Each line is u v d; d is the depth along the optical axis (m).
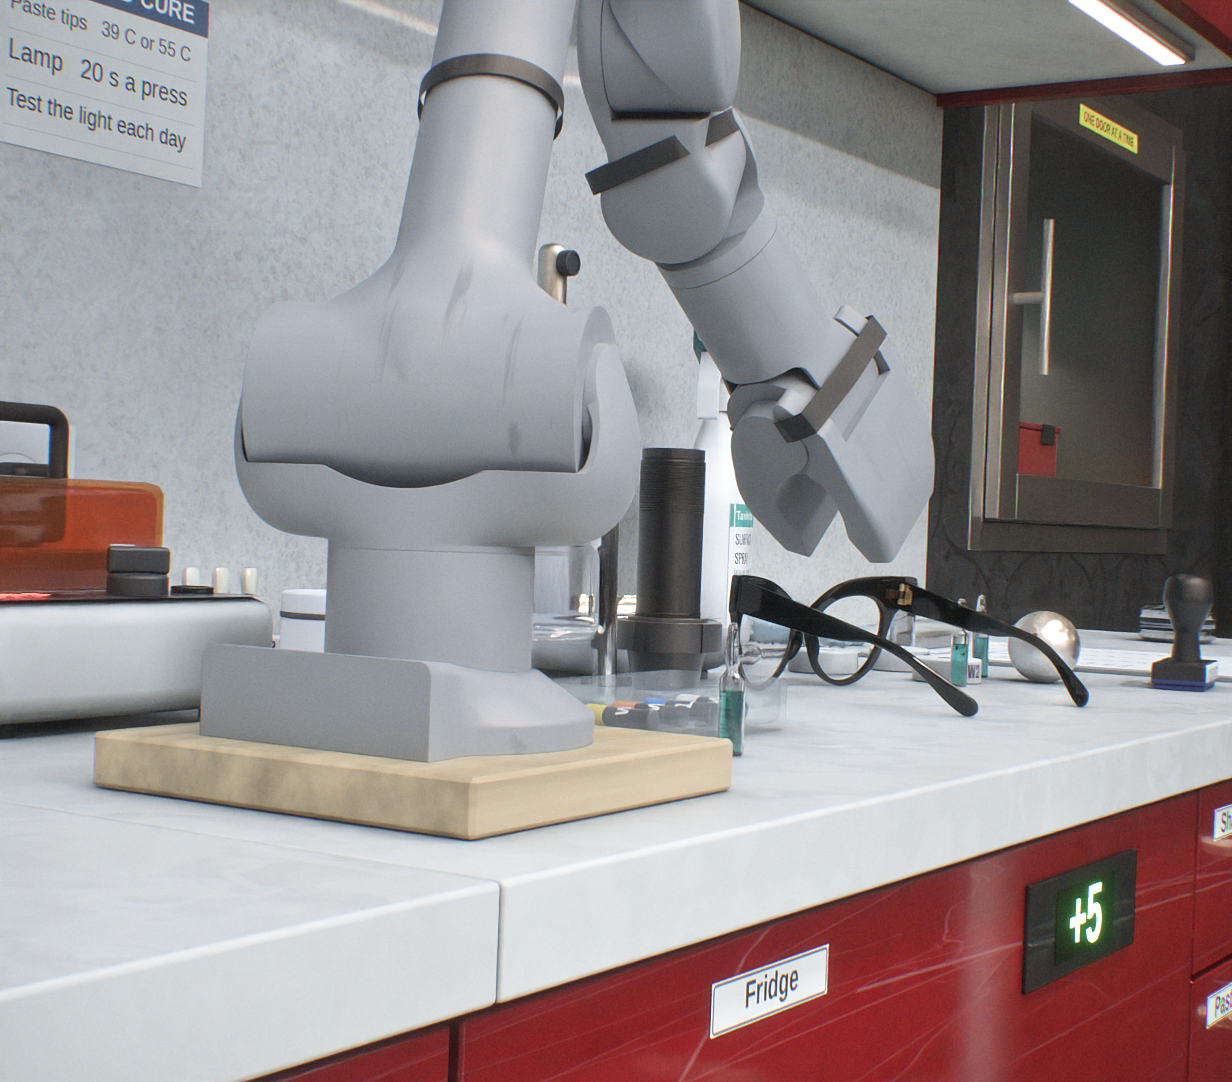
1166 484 2.584
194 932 0.407
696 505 0.971
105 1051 0.373
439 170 0.642
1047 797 0.780
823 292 1.784
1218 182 2.798
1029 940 0.795
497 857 0.510
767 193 1.692
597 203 1.475
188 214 1.127
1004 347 2.112
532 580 0.626
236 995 0.402
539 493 0.593
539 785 0.557
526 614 0.620
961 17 1.677
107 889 0.448
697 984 0.580
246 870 0.478
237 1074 0.403
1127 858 0.893
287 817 0.563
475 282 0.618
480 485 0.595
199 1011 0.393
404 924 0.446
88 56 1.062
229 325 1.158
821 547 1.797
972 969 0.753
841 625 0.979
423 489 0.597
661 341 1.556
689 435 1.597
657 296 1.549
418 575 0.598
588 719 0.617
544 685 0.617
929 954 0.719
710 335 1.029
